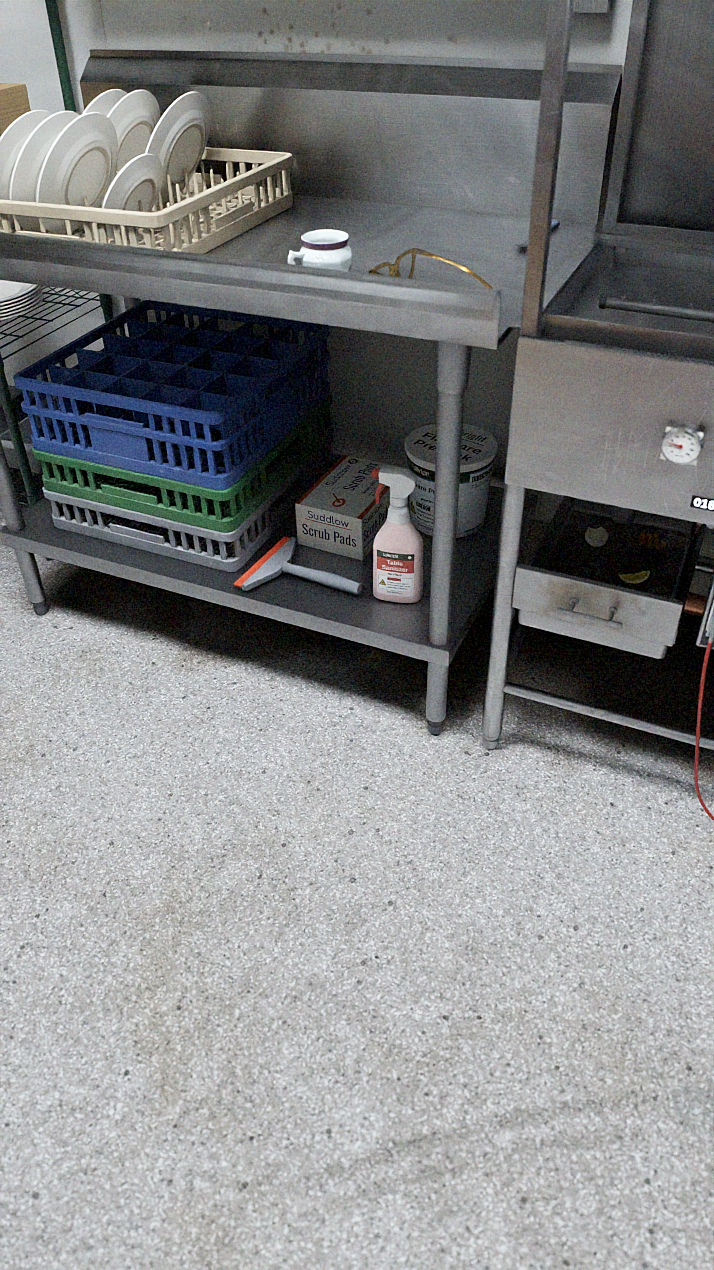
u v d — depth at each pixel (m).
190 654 2.102
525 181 1.746
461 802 1.742
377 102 1.773
